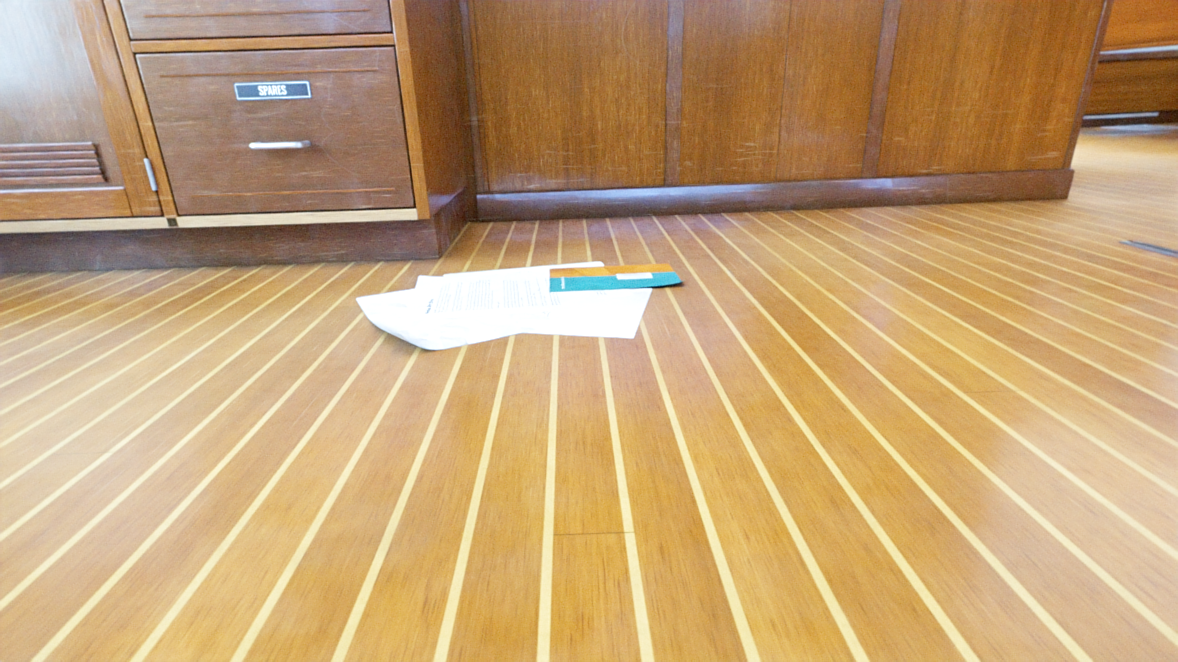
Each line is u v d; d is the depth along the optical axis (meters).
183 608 0.384
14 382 0.716
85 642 0.363
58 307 0.984
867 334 0.758
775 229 1.333
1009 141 1.484
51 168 1.057
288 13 0.974
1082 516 0.434
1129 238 1.144
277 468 0.526
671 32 1.391
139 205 1.080
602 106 1.448
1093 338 0.722
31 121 1.036
